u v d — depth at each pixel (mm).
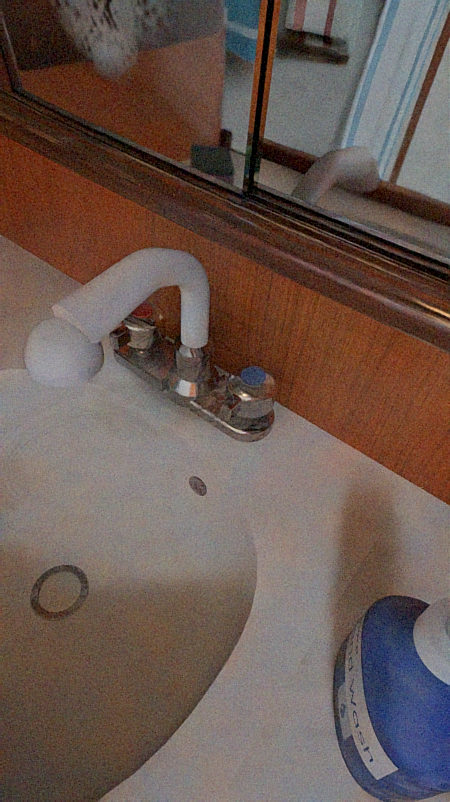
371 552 376
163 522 517
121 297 307
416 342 345
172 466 479
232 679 311
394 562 373
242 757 285
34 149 473
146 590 480
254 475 415
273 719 298
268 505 396
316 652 325
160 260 326
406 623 242
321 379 421
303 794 278
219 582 463
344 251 357
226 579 449
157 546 507
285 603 344
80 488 546
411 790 244
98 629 454
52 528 517
